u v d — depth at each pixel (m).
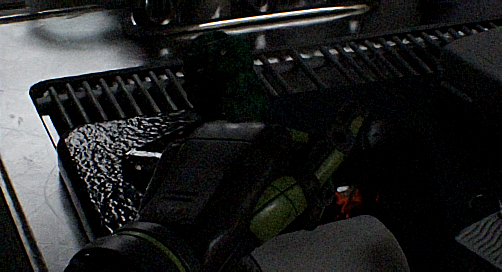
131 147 1.018
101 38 1.244
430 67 1.304
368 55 1.251
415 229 0.879
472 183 0.990
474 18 1.313
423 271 0.850
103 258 0.642
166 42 1.241
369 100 1.096
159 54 1.219
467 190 0.981
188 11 1.269
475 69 1.046
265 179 0.677
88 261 0.629
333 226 0.794
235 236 0.658
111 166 0.993
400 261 0.777
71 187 0.987
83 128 1.040
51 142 1.076
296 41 1.252
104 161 0.999
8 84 1.159
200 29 1.253
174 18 1.248
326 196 0.742
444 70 1.073
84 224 0.957
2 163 1.042
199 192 0.667
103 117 1.119
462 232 0.721
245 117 0.710
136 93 1.177
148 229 0.640
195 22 1.252
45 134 1.087
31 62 1.197
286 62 1.230
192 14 1.264
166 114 1.064
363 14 1.310
